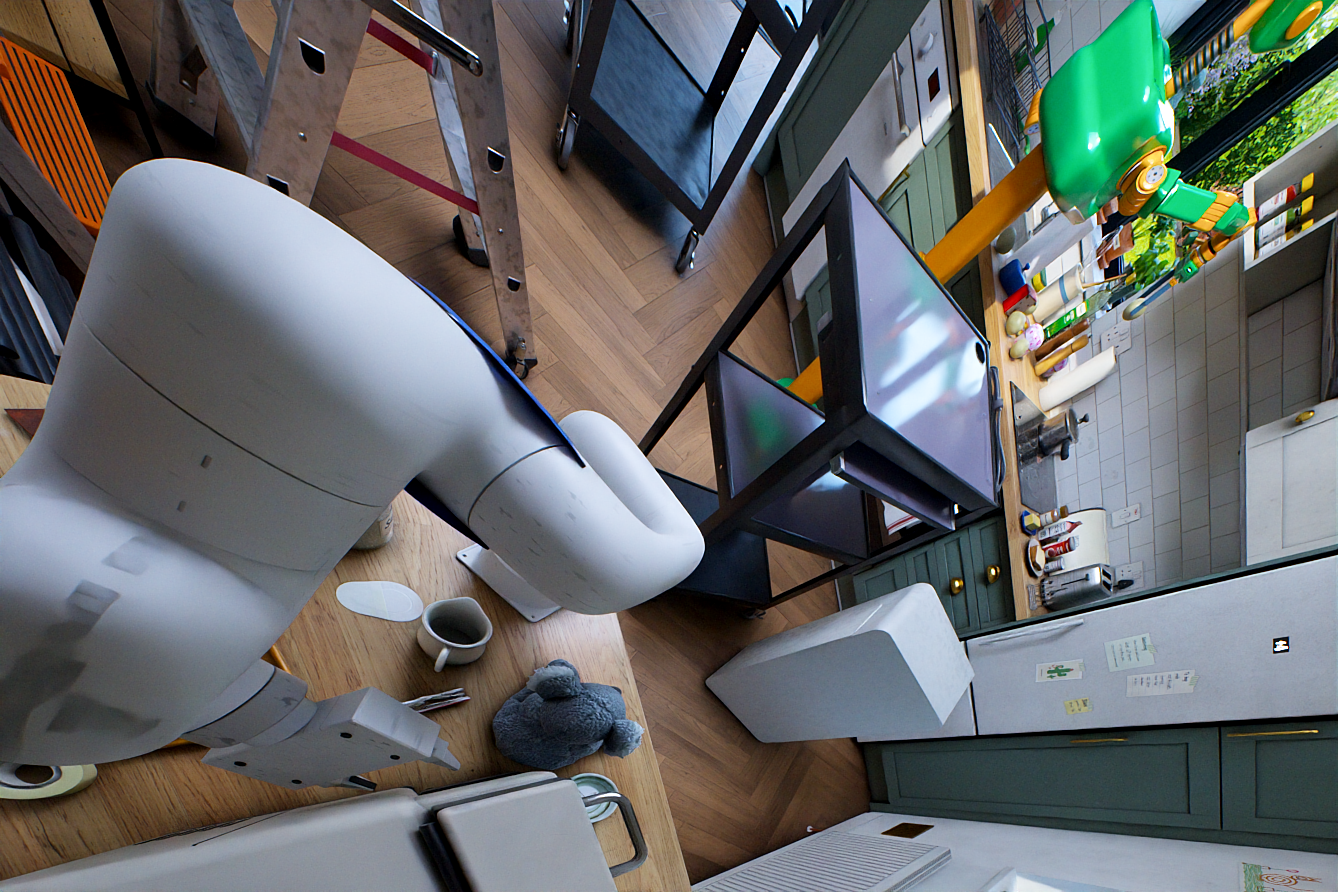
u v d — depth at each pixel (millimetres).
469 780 508
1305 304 1376
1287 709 1277
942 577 1952
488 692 532
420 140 1246
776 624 2150
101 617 135
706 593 1637
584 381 1545
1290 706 1271
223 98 820
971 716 1972
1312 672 1224
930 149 1561
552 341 1476
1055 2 1570
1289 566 1204
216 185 100
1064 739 1764
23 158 668
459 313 1306
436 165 1270
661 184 1542
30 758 182
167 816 377
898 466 1020
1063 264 1742
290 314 109
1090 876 1425
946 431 975
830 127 1779
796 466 908
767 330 2108
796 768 2242
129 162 928
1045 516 1729
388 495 166
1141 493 1764
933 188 1586
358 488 153
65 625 134
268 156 827
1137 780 1631
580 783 594
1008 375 1593
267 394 120
